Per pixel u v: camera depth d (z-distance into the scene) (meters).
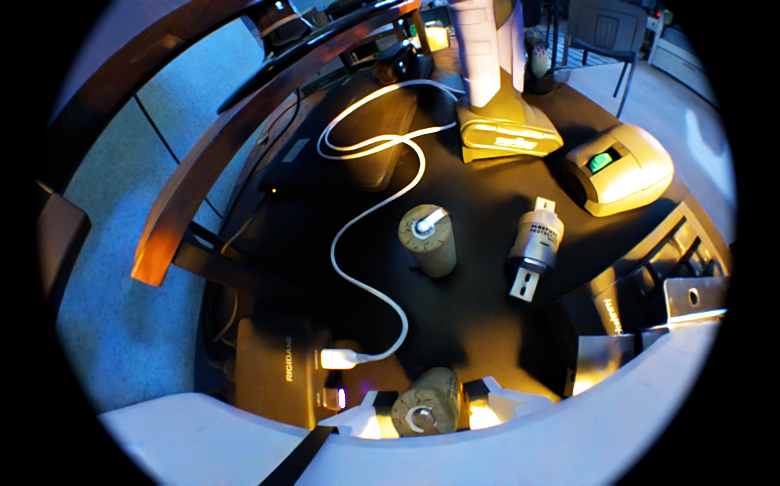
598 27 0.469
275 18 0.141
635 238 0.077
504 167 0.149
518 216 0.125
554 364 0.071
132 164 0.176
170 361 0.154
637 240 0.076
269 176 0.252
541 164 0.136
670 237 0.051
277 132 0.408
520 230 0.103
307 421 0.075
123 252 0.144
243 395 0.092
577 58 1.281
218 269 0.084
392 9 0.179
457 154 0.174
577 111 0.146
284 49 0.102
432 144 0.193
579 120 0.140
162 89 0.231
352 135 0.219
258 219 0.244
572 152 0.108
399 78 0.248
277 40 0.155
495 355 0.089
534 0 0.684
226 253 0.190
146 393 0.095
